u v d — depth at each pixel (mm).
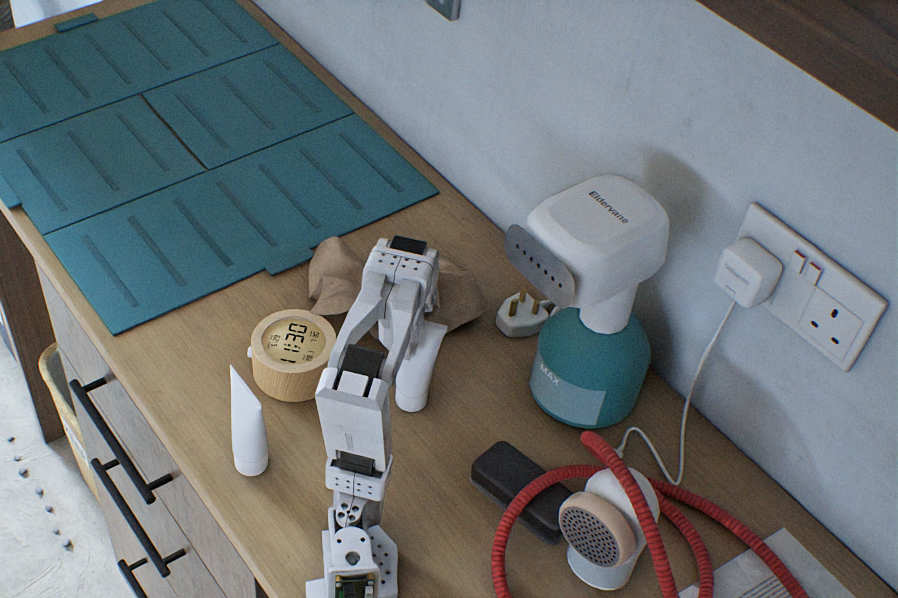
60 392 1853
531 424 1138
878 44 597
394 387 1167
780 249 955
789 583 1012
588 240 923
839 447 1008
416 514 1067
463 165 1338
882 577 1032
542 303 1227
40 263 1302
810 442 1036
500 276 1274
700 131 987
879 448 967
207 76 1502
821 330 954
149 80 1494
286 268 1267
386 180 1371
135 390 1159
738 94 933
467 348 1203
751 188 965
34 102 1459
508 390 1167
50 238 1296
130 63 1518
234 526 1055
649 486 930
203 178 1368
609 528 914
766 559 1030
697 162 1007
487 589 1017
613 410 1112
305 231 1311
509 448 1083
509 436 1128
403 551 1041
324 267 1254
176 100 1467
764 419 1077
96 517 2072
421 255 926
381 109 1447
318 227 1315
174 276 1259
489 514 1068
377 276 913
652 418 1146
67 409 1827
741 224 993
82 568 2003
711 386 1123
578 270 923
